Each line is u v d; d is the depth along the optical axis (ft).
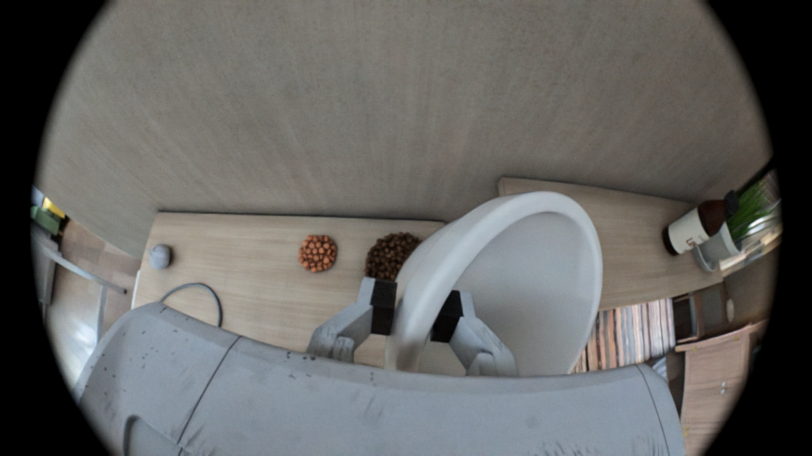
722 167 0.728
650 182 0.998
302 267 1.325
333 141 0.905
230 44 0.504
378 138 0.893
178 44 0.447
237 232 1.385
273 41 0.525
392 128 0.847
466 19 0.490
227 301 1.215
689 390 2.620
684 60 0.384
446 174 1.084
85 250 3.744
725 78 0.320
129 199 1.245
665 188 1.024
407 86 0.688
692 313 3.809
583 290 0.521
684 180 0.924
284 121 0.800
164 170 0.992
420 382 0.199
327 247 1.338
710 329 2.950
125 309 3.407
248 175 1.086
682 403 2.889
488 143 0.895
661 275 0.897
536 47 0.531
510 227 0.561
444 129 0.845
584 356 3.623
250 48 0.531
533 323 0.621
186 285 1.206
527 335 0.618
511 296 0.676
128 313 0.166
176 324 0.186
